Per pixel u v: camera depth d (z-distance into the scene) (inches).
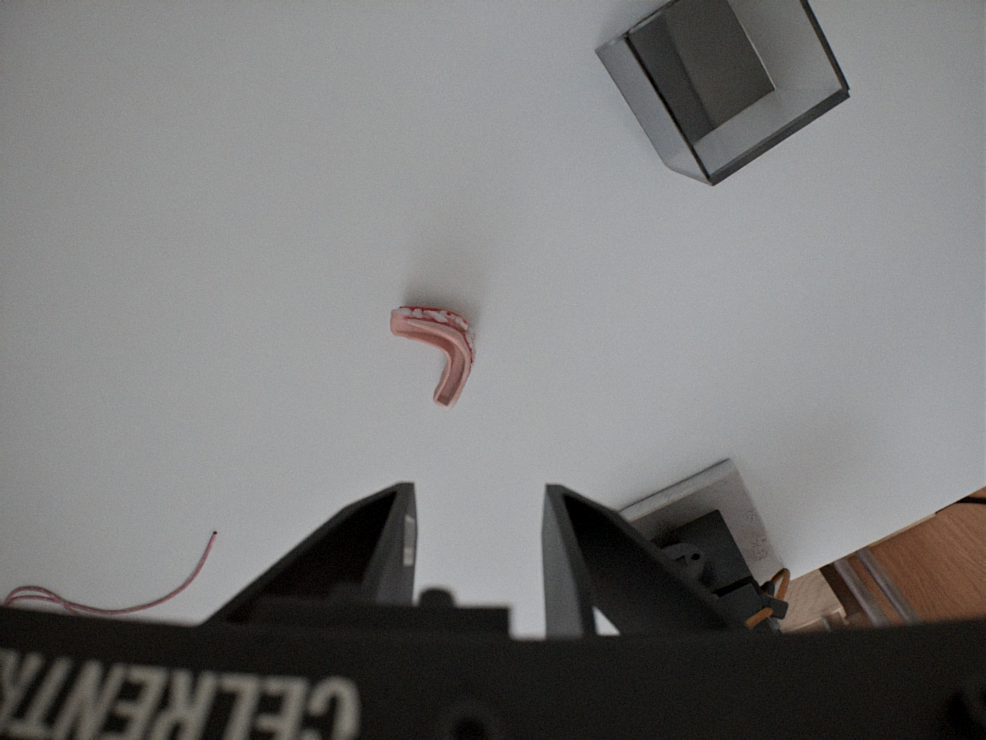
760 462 16.29
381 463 16.49
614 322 14.67
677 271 14.10
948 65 11.92
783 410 15.60
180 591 18.63
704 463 16.32
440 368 15.26
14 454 16.73
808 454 16.16
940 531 37.68
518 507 17.03
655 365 15.12
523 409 15.71
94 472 16.90
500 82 12.45
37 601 19.40
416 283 14.35
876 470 16.37
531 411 15.73
